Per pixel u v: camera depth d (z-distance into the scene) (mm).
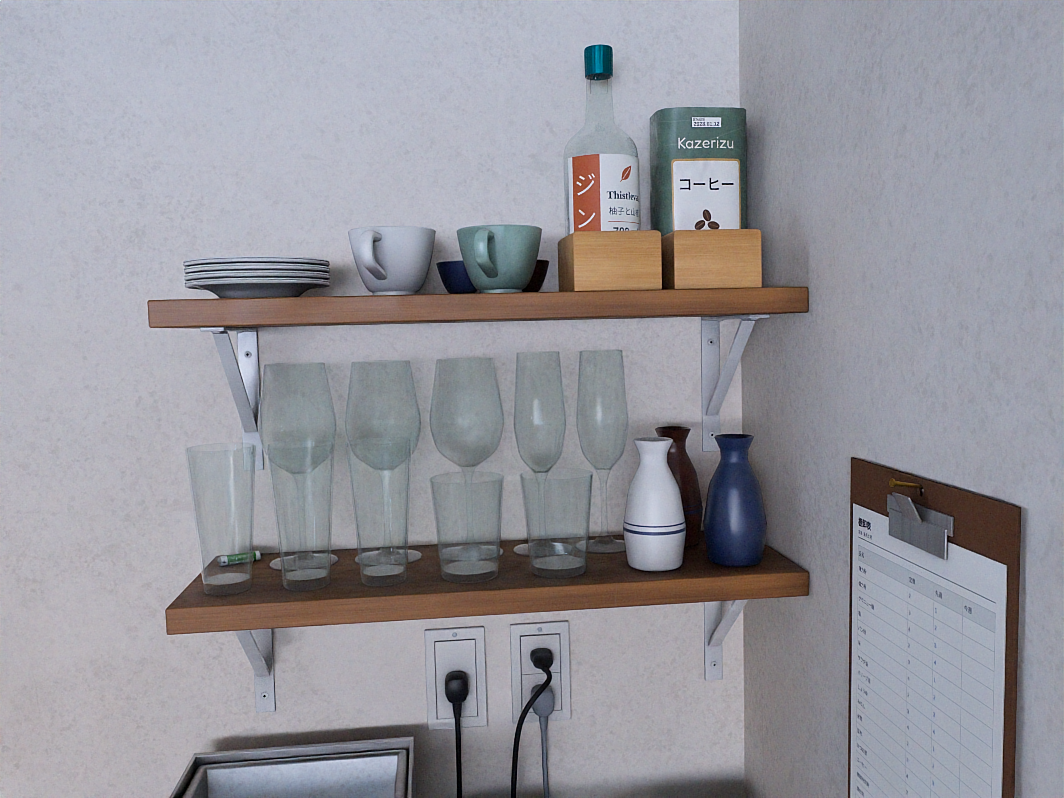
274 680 1040
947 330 645
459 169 1021
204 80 982
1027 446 562
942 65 640
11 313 977
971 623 613
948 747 645
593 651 1082
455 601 854
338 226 1010
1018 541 565
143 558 1012
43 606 1004
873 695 755
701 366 1069
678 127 968
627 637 1085
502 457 1051
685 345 1067
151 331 995
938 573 652
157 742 1029
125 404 998
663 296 856
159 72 976
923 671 676
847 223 793
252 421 994
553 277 1043
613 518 1072
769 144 966
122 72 972
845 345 805
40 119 966
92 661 1014
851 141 780
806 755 922
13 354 980
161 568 1015
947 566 640
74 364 988
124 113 975
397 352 1028
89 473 999
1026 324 559
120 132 976
